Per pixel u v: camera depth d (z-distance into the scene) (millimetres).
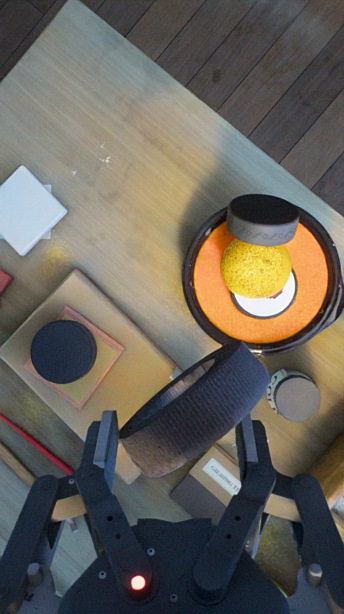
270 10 1420
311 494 218
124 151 657
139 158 655
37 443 655
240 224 522
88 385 623
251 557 198
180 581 188
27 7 1482
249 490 220
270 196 565
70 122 663
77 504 230
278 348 574
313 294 586
